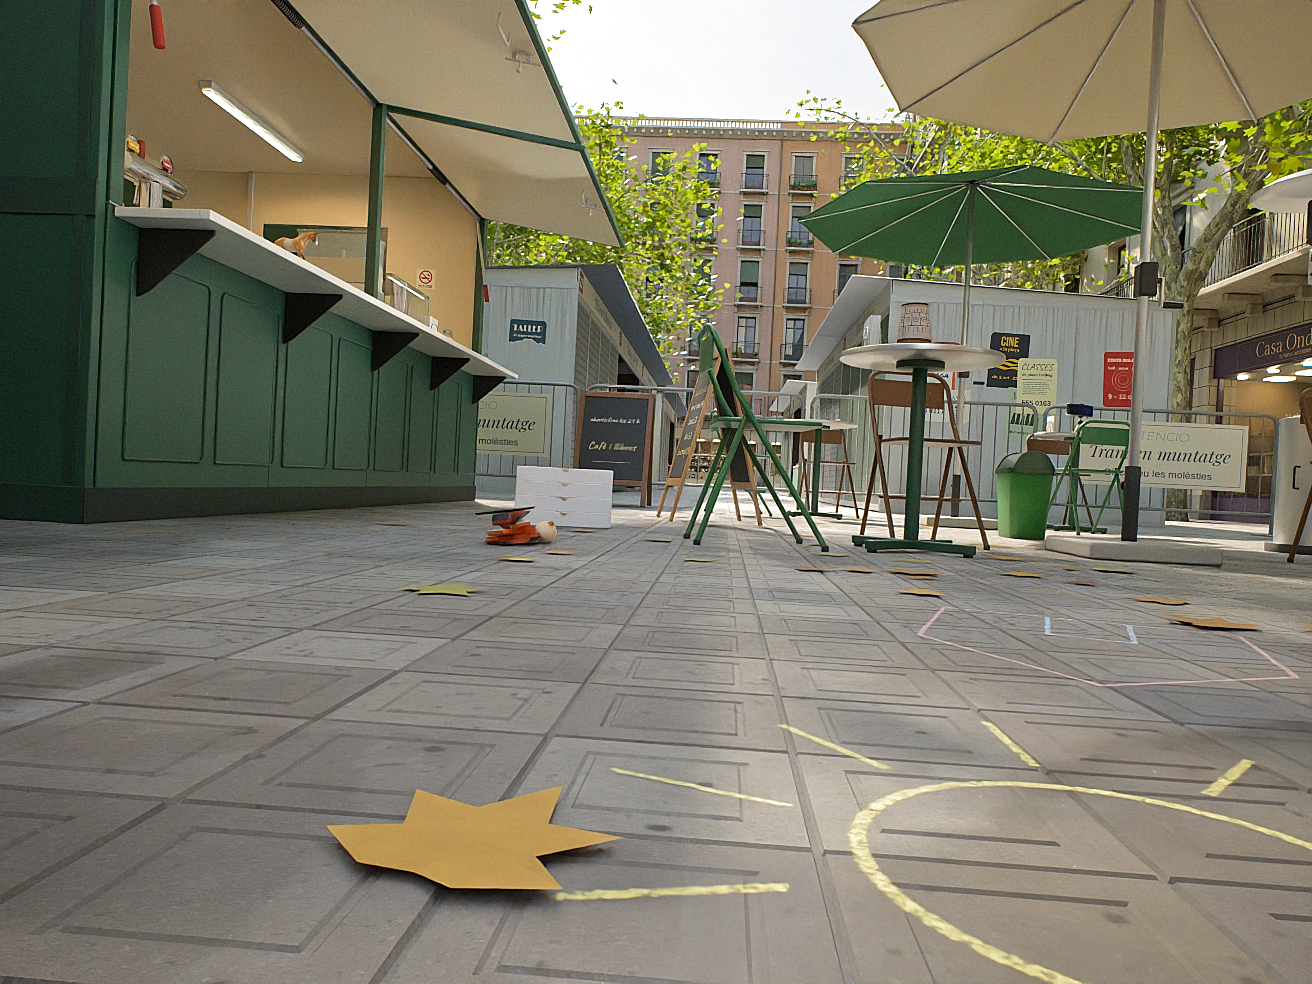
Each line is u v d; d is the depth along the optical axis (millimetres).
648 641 1236
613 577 2004
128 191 6591
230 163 6875
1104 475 8359
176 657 976
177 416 3164
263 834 527
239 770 630
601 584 1856
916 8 3803
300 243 3541
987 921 462
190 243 2894
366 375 4797
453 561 2169
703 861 518
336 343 4411
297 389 4036
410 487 5545
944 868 526
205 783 609
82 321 2718
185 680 876
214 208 7087
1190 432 8304
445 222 6961
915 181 6110
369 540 2661
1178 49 4227
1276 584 2774
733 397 5094
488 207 6486
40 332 2728
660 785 644
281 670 940
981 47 4221
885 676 1070
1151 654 1330
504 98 4315
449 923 433
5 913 420
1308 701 1053
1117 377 9849
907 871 519
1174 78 4399
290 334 3878
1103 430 6169
